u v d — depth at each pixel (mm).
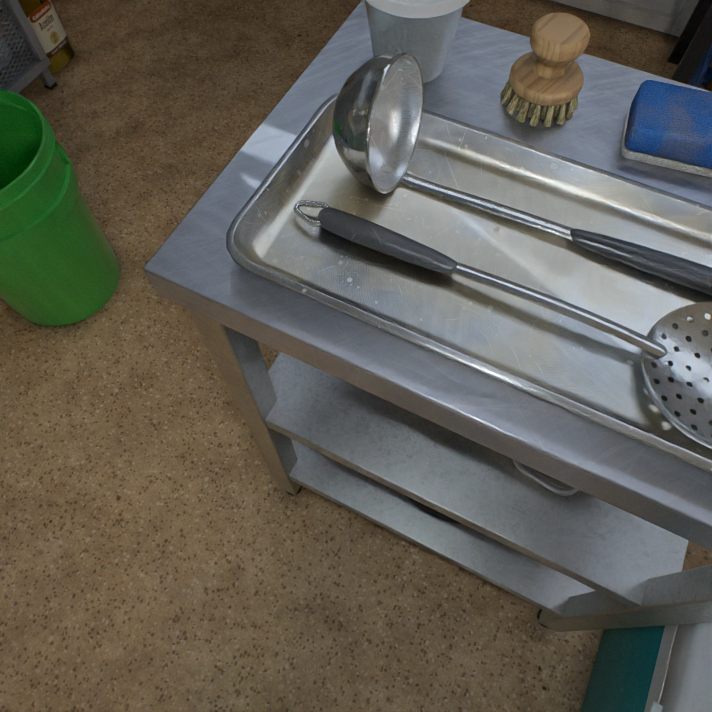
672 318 427
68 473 1184
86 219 1215
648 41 1790
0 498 1162
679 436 395
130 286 1392
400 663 1024
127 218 1487
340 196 494
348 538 1122
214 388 1268
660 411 391
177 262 468
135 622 1057
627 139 503
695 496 379
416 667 1021
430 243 471
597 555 677
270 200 478
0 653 1036
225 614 1062
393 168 500
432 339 427
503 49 585
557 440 397
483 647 1035
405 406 445
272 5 1886
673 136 483
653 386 403
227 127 1634
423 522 969
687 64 1319
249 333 474
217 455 1199
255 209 466
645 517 406
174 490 1167
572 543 683
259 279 460
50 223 1085
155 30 1832
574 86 511
